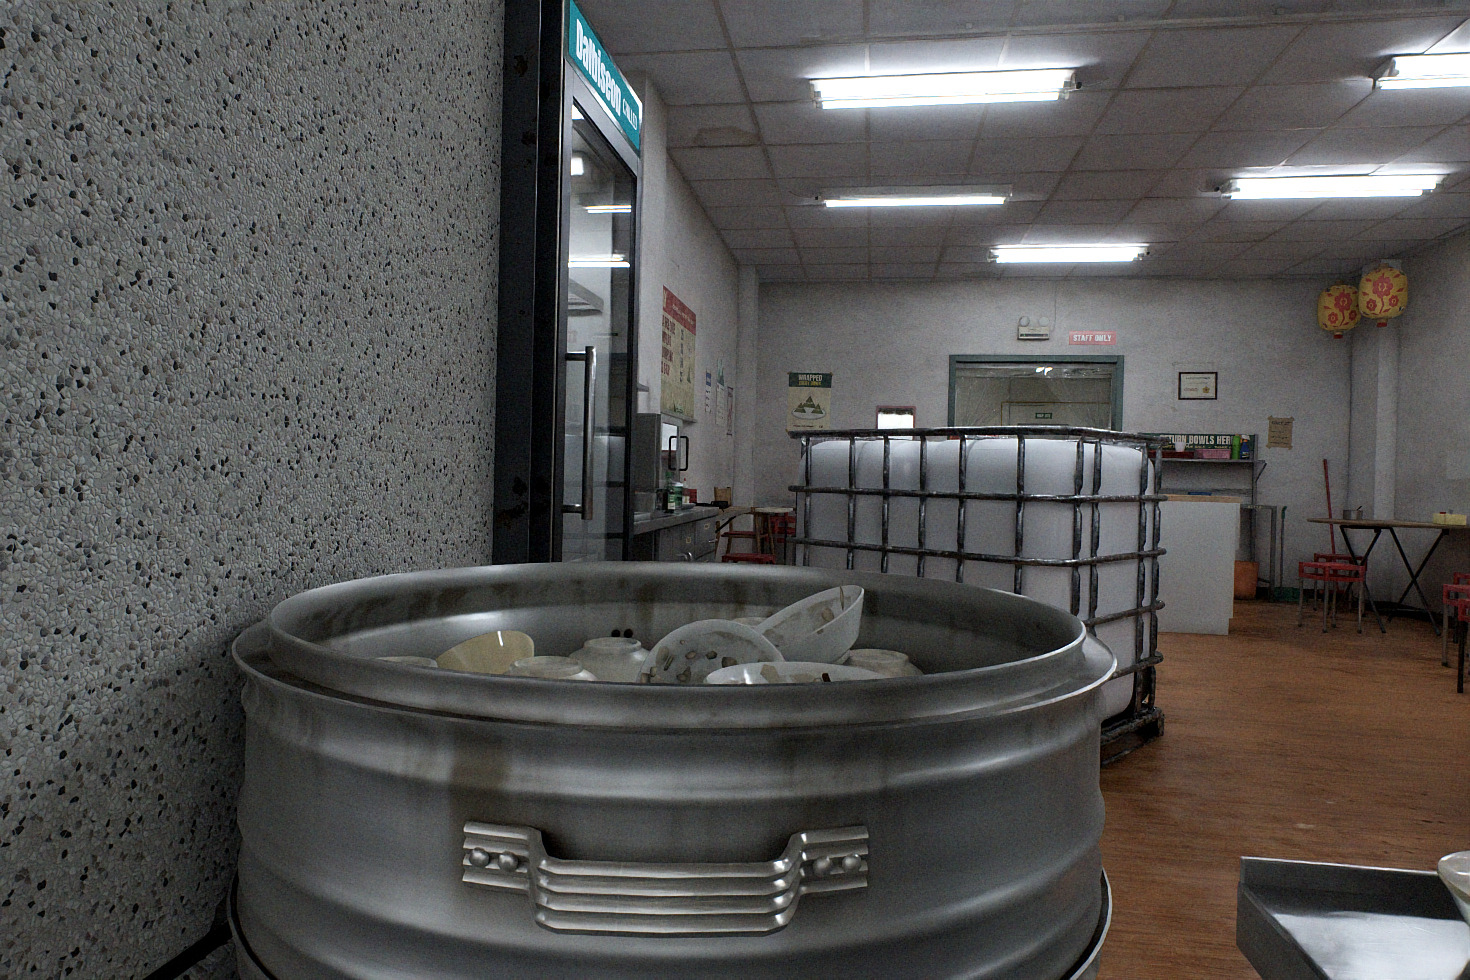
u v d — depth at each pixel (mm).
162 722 598
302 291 732
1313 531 8343
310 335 744
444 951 427
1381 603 6935
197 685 629
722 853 413
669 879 376
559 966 414
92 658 543
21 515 495
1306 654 5540
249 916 530
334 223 773
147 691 585
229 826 664
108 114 544
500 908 419
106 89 542
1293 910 495
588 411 1794
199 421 624
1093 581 3163
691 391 6273
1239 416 8432
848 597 858
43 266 505
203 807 637
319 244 753
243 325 665
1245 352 8422
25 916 504
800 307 9033
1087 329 8629
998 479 3133
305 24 727
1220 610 6189
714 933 378
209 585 638
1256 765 3315
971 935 456
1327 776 3209
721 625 714
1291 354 8364
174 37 593
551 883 380
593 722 422
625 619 999
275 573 708
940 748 444
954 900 450
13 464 490
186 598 617
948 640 884
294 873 473
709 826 412
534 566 941
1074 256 7440
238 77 653
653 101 4484
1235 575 8114
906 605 922
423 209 923
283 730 485
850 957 426
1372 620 7040
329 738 461
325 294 763
